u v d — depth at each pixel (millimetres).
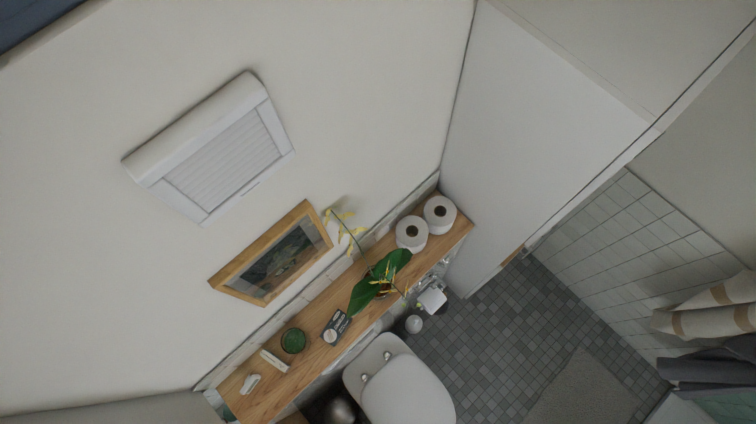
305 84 574
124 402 902
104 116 390
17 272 447
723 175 1226
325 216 959
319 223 926
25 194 388
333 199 946
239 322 1090
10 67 305
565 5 726
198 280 761
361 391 2009
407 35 671
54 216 430
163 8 357
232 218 691
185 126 451
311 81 579
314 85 591
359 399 1997
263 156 574
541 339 2458
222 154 504
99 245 510
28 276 462
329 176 844
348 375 2034
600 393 2344
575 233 2063
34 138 357
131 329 713
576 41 700
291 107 589
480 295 2552
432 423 1910
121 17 337
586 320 2488
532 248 1752
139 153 442
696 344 1901
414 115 932
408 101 856
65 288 520
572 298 2532
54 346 589
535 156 938
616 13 718
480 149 1109
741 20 708
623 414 2301
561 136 824
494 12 735
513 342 2456
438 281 1640
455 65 895
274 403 1324
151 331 771
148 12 350
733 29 702
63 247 470
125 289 616
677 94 661
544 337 2461
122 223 511
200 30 398
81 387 731
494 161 1095
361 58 626
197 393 1227
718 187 1267
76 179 418
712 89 1081
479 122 1022
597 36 702
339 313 1394
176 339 879
